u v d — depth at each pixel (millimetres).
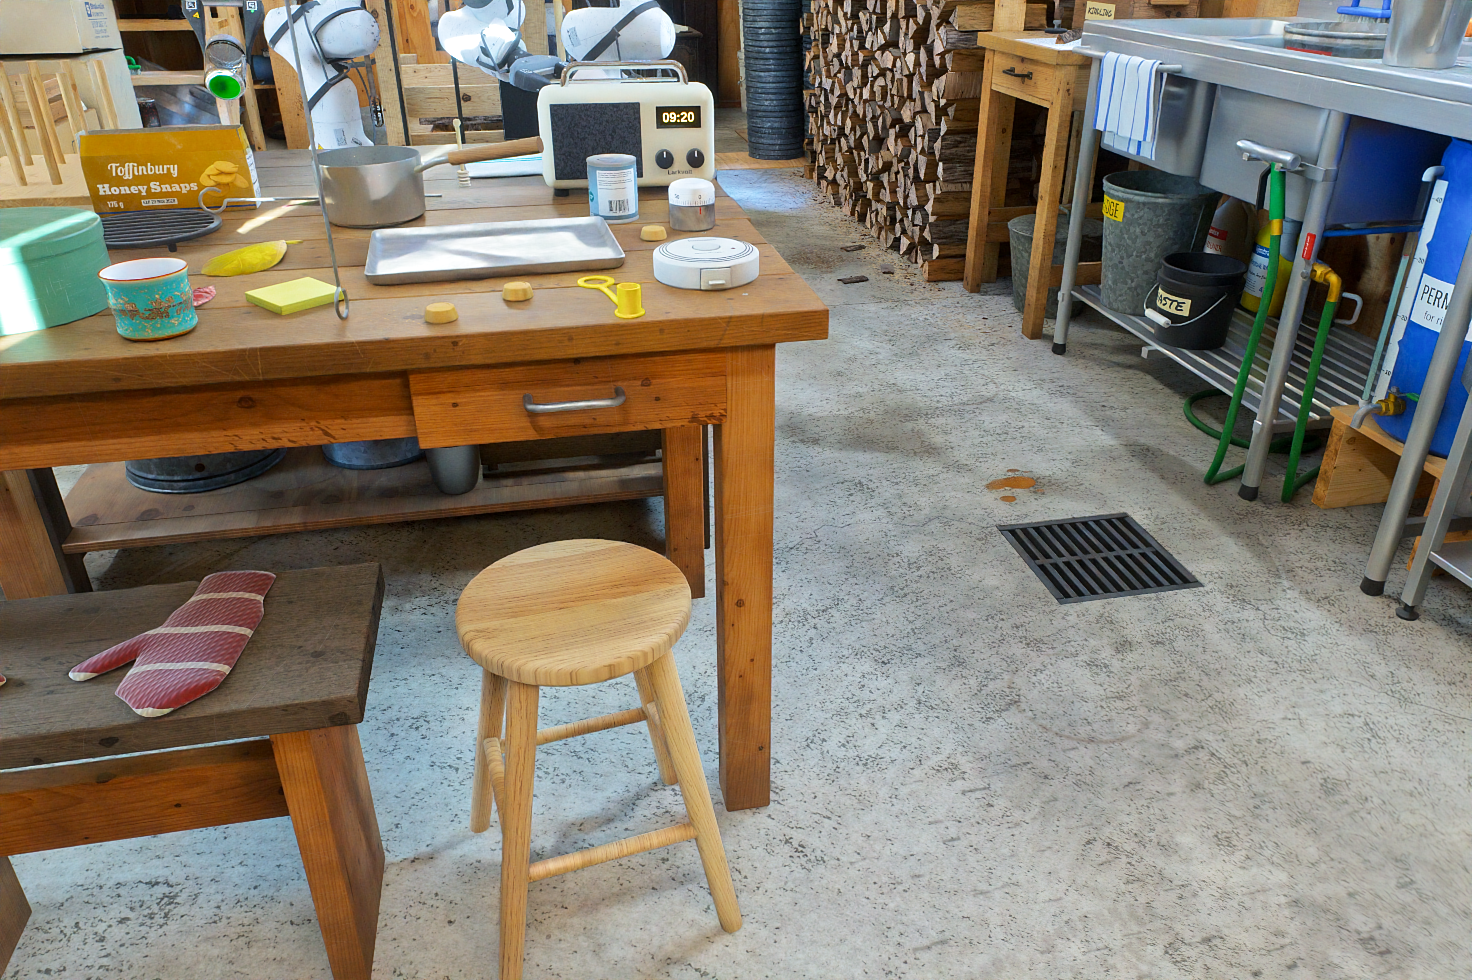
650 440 2148
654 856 1454
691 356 1193
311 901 1386
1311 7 2815
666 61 1592
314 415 1155
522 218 1516
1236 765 1612
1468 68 1848
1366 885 1412
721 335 1152
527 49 3070
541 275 1272
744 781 1503
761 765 1496
